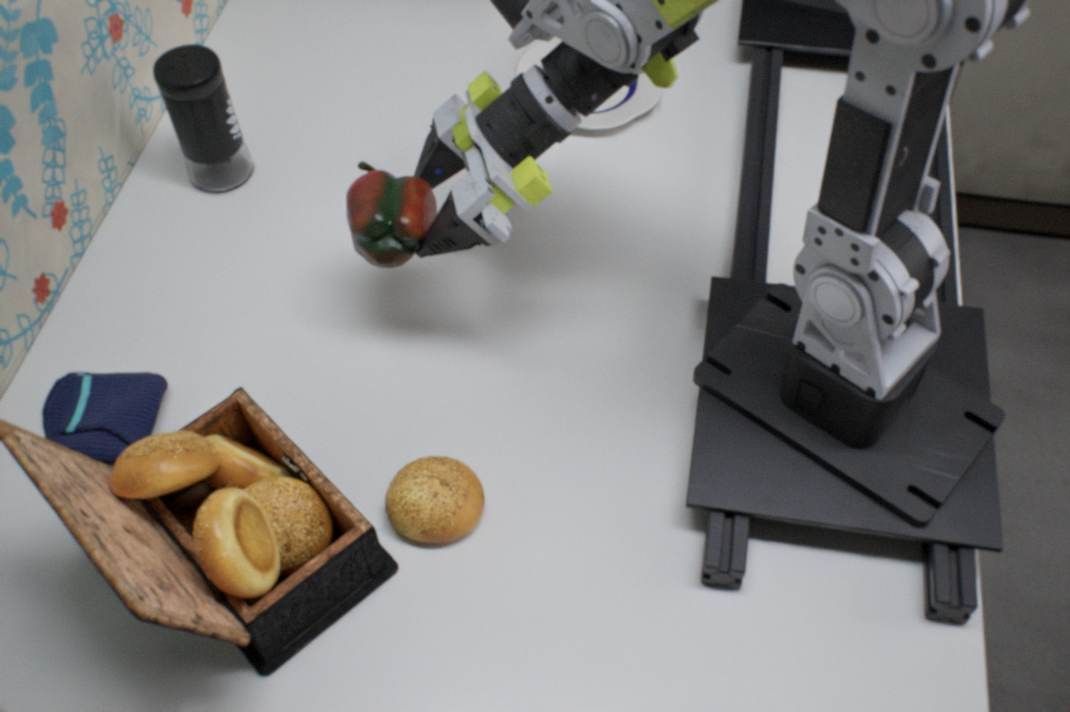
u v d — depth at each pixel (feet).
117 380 3.042
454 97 3.130
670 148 3.627
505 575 2.722
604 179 3.547
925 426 2.776
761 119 3.580
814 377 2.661
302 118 3.757
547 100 2.745
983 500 2.683
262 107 3.796
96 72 3.347
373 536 2.580
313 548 2.627
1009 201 6.645
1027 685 5.179
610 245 3.375
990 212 6.741
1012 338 6.405
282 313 3.242
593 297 3.252
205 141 3.369
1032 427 6.036
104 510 2.367
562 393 3.047
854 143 2.150
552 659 2.590
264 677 2.580
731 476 2.739
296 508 2.596
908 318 2.533
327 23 4.071
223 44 4.010
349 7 4.126
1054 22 5.616
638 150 3.625
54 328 3.227
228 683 2.573
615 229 3.414
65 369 3.136
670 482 2.870
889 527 2.645
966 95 6.061
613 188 3.522
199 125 3.317
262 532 2.506
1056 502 5.755
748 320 2.993
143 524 2.496
